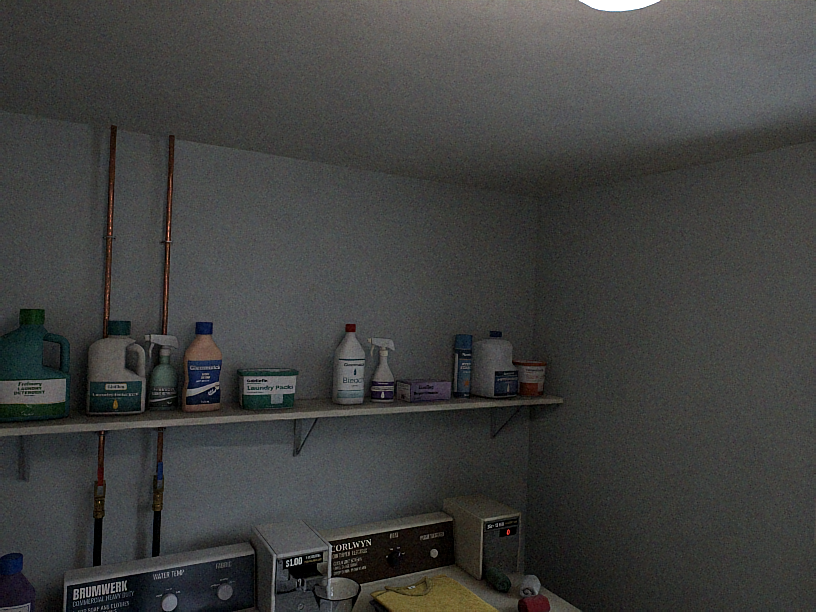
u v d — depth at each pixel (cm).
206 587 172.3
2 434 145.7
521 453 257.4
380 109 150.7
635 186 214.2
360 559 196.2
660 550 200.2
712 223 187.8
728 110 141.6
